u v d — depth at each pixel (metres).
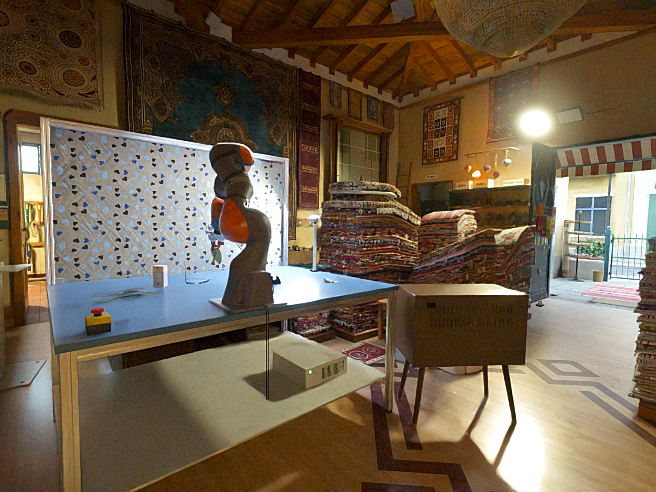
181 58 4.774
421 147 7.661
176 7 4.730
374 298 2.003
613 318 4.556
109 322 1.156
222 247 2.701
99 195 2.141
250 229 1.503
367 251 3.532
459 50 6.225
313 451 1.798
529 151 5.973
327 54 6.324
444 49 6.391
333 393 1.952
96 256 2.148
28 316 4.248
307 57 6.242
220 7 4.842
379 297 2.033
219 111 5.176
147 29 4.479
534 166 5.109
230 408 1.778
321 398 1.894
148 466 1.347
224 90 5.206
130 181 2.250
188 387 1.998
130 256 2.275
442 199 10.786
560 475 1.649
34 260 6.881
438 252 3.536
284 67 5.899
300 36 5.216
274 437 1.911
